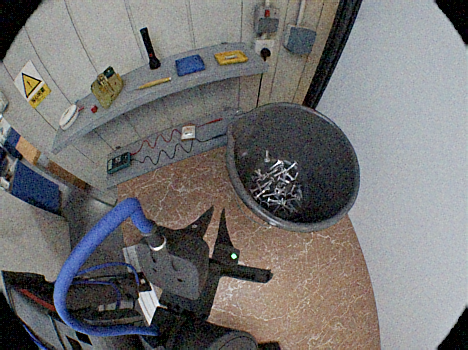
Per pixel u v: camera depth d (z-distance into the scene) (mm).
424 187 211
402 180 280
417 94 166
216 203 556
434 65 87
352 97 365
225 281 455
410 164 245
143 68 429
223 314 407
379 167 353
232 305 422
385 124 291
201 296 130
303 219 417
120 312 85
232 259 162
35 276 73
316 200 492
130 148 739
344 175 392
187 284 91
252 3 362
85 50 265
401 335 166
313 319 389
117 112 364
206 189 575
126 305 931
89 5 130
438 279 121
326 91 456
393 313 263
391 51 174
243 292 441
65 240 1009
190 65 413
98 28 228
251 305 422
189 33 418
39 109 276
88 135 577
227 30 454
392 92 232
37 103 248
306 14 424
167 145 745
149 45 341
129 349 55
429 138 173
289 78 786
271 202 556
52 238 818
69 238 1086
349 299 407
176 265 90
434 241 171
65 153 556
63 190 1316
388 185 332
